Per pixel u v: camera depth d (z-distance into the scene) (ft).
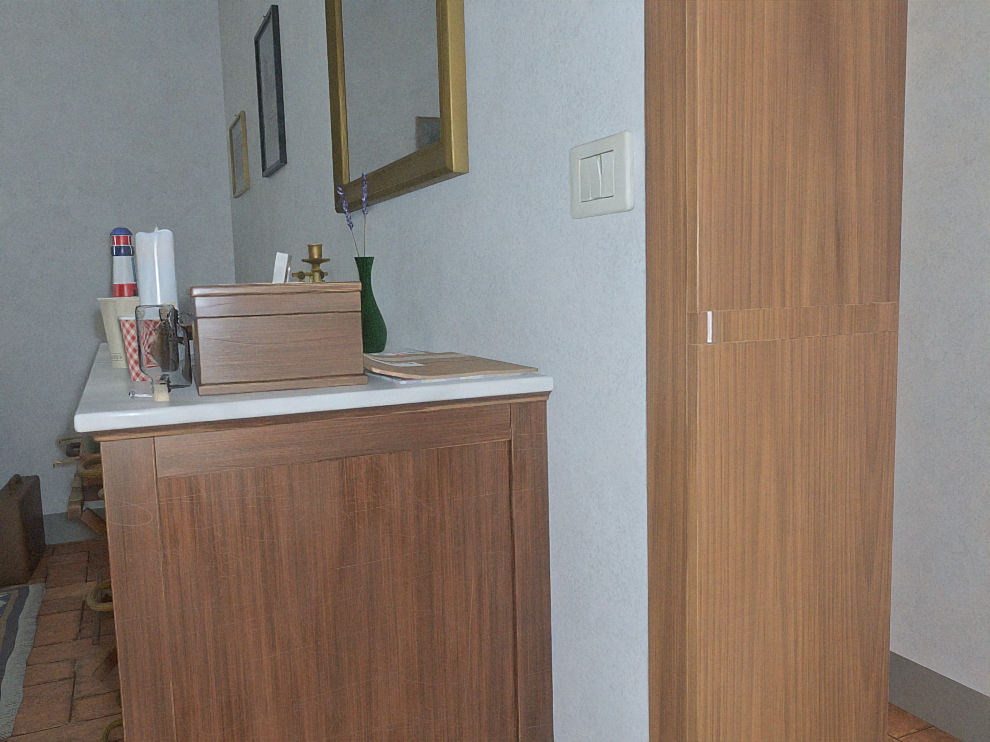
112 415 2.680
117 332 4.126
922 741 6.127
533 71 3.302
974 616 5.958
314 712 3.134
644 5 2.509
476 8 3.754
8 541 9.868
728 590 2.508
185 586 2.905
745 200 2.396
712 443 2.431
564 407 3.268
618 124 2.781
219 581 2.949
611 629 3.062
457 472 3.273
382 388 3.071
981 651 5.928
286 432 2.971
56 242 11.212
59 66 11.032
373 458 3.132
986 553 5.839
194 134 11.765
